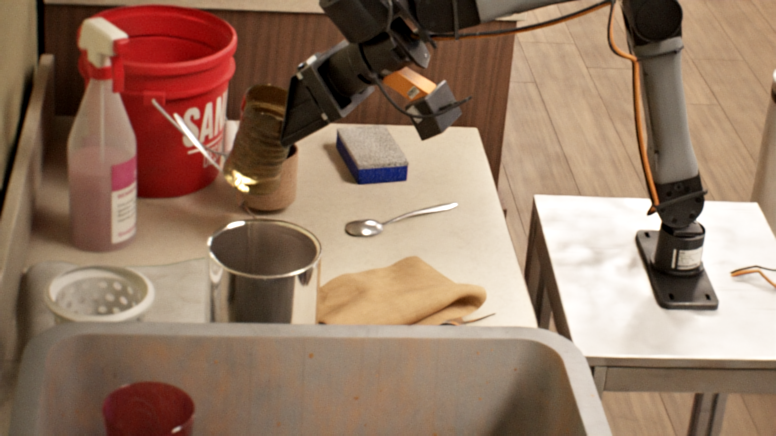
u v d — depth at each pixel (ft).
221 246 5.589
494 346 5.281
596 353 6.336
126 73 6.743
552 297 6.911
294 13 7.751
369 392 5.258
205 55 7.323
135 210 6.642
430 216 7.178
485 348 5.278
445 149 7.786
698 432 8.027
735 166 14.796
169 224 6.857
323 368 5.202
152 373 5.105
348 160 7.475
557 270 6.880
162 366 5.103
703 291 6.787
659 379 6.422
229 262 5.656
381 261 6.784
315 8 7.736
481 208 7.296
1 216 6.116
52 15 7.554
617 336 6.464
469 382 5.308
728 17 18.202
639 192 14.126
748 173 14.696
